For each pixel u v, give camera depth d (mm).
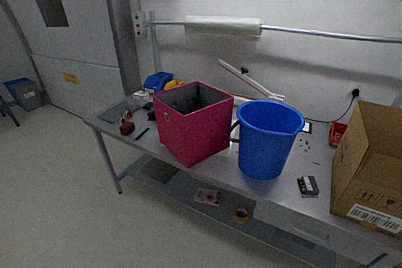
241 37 1287
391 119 734
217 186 1580
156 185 1605
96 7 1654
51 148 2312
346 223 655
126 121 1266
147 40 1704
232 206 1433
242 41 1298
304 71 1190
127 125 1128
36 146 2346
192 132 817
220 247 1361
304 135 1117
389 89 993
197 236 1435
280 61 1237
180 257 1302
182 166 940
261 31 1102
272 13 1113
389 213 573
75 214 1561
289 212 733
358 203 612
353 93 1070
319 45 1071
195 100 1106
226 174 880
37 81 3623
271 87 1359
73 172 1975
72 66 2298
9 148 2311
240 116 769
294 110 812
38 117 2996
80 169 2014
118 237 1413
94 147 2330
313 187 770
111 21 1562
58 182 1853
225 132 958
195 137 840
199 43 1468
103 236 1413
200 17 1193
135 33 1732
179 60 1642
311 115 1305
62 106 3112
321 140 1074
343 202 640
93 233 1429
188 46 1530
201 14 1340
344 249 725
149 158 1878
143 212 1606
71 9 1845
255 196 786
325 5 960
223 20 1122
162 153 1002
